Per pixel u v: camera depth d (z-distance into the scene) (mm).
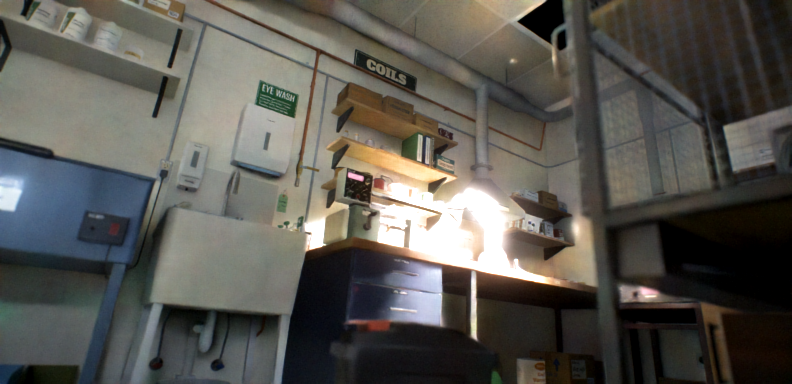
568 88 3879
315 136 2617
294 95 2596
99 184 1351
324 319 1855
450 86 3477
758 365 784
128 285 1874
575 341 3349
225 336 2007
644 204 766
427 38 3358
